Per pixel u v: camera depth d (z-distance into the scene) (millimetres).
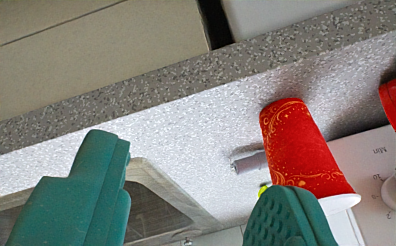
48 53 464
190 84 343
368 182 432
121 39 442
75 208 62
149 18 444
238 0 405
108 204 67
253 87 347
